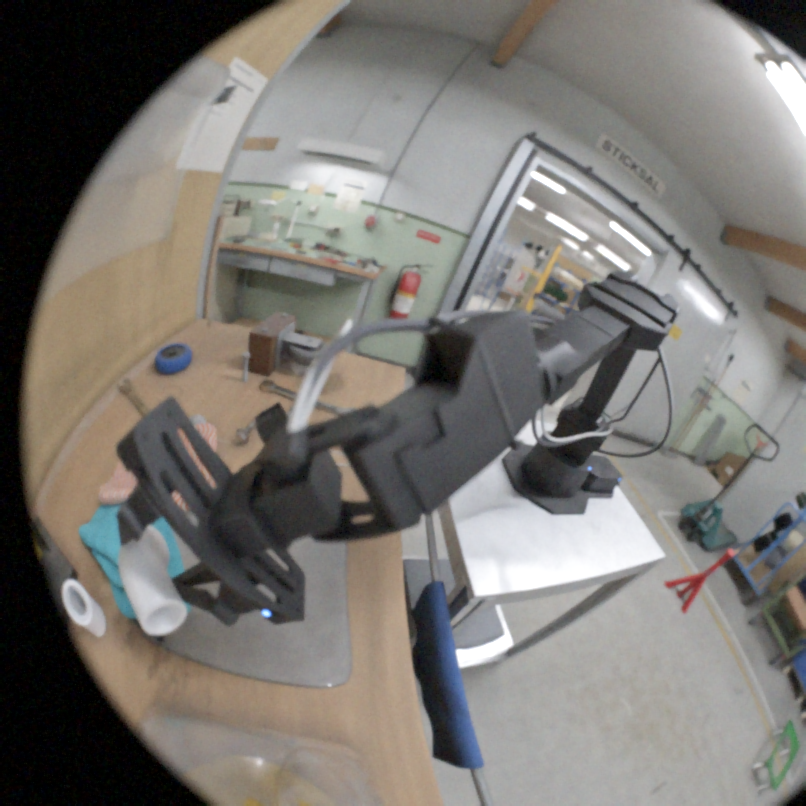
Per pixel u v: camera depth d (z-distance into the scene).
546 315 5.352
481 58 1.045
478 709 0.757
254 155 1.089
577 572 0.436
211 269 0.488
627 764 0.583
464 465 0.139
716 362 3.556
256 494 0.107
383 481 0.113
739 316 3.152
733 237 2.217
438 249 2.104
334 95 1.005
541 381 0.169
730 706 0.851
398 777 0.122
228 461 0.320
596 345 0.212
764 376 4.108
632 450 3.640
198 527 0.084
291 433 0.098
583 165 1.839
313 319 2.152
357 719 0.165
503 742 0.652
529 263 13.874
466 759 0.170
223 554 0.095
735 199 1.691
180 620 0.083
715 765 0.456
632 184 1.981
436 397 0.131
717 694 0.951
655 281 2.557
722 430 4.638
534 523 0.495
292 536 0.113
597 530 0.548
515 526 0.470
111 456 0.162
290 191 1.445
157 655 0.074
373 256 2.002
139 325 0.274
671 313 0.282
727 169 1.352
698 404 3.979
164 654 0.083
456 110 1.384
